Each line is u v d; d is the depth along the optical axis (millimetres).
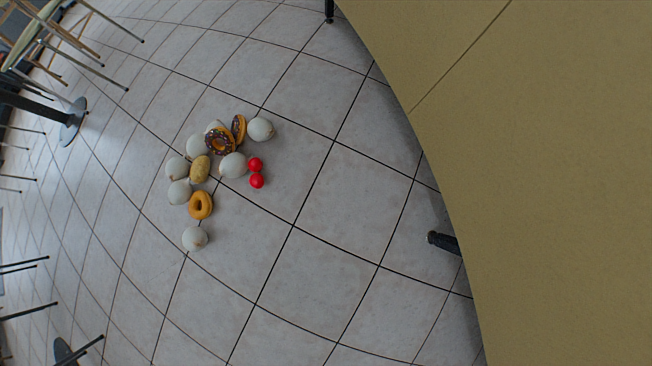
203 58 632
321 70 607
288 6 703
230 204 499
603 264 59
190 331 395
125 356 334
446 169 265
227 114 567
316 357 393
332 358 393
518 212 147
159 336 379
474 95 169
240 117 486
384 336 410
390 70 323
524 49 96
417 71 251
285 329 415
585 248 75
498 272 186
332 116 564
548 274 111
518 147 133
